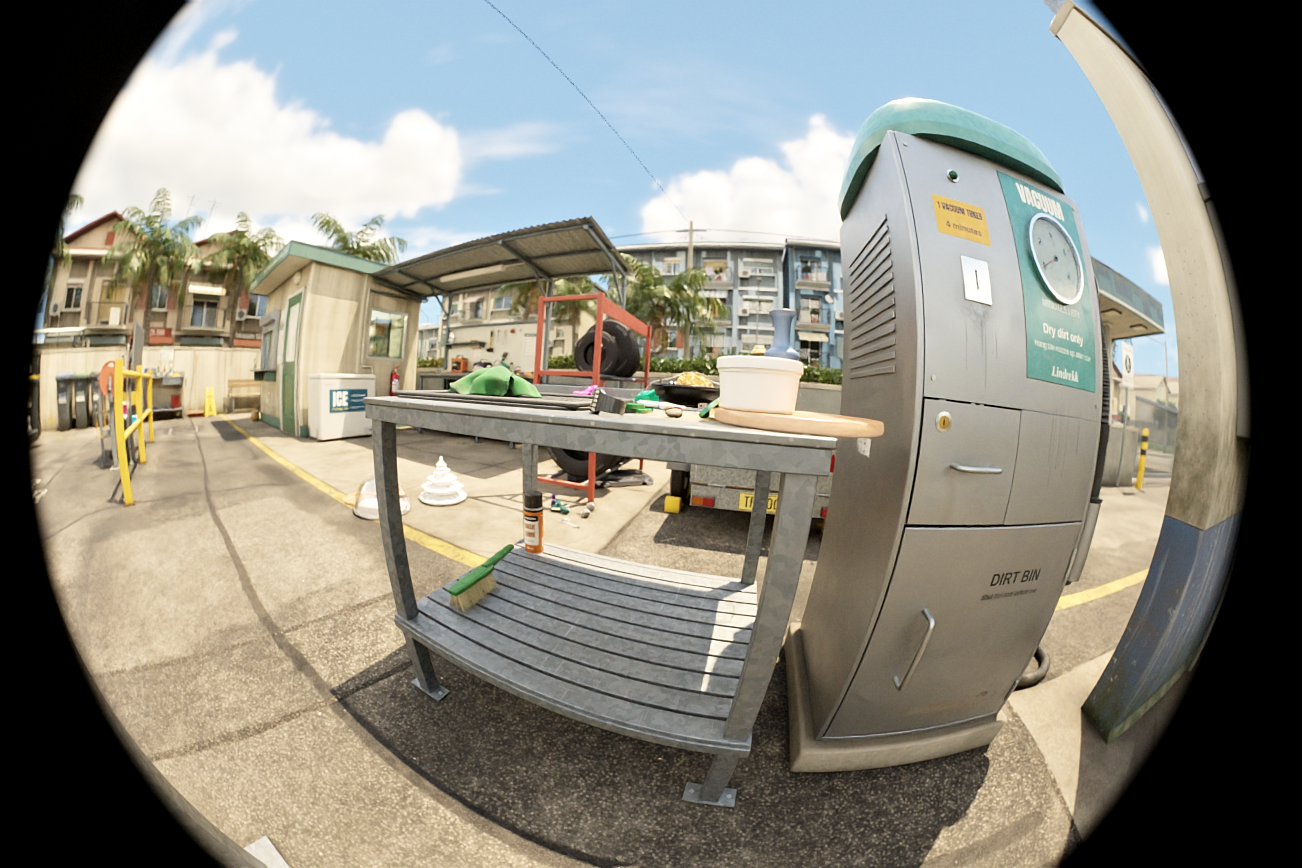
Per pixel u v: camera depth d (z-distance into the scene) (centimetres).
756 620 40.2
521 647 61.4
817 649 68.5
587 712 46.8
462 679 71.9
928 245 39.2
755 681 38.8
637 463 381.0
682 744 41.6
